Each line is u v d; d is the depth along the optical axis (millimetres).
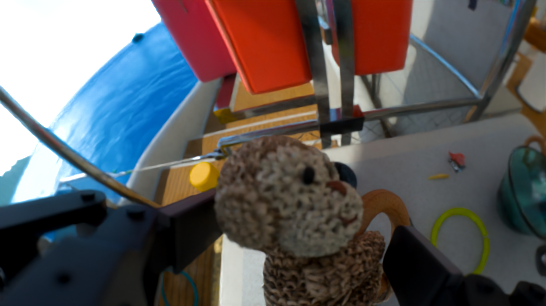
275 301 55
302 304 51
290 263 56
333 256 50
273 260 61
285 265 57
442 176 220
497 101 359
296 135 1824
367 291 54
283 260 57
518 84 683
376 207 78
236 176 53
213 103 3139
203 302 716
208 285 770
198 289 765
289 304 50
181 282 806
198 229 57
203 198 62
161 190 1605
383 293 75
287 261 56
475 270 122
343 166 223
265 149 56
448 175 215
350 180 211
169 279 829
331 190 51
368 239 61
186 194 1484
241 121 2596
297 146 59
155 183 1699
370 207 78
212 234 68
